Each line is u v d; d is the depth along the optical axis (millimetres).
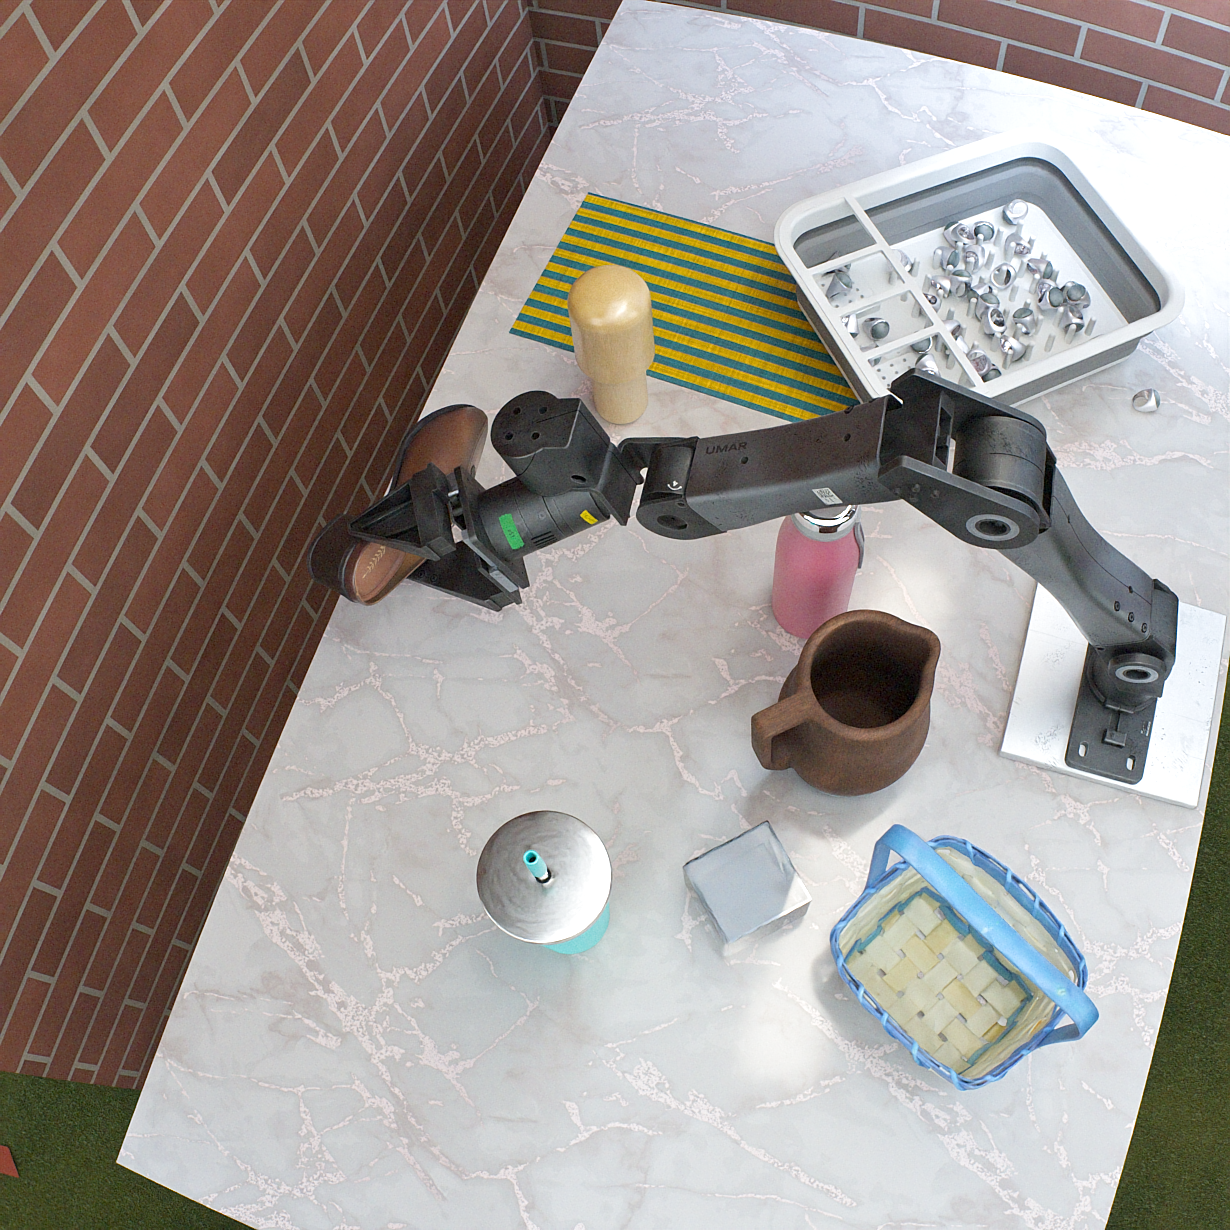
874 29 1647
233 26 1174
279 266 1432
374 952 1095
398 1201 1006
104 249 1112
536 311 1347
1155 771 1081
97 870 1423
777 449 905
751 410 1277
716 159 1415
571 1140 1017
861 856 1093
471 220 1923
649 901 1094
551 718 1168
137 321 1202
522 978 1076
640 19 1524
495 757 1158
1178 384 1250
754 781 1128
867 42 1478
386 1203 1006
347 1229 998
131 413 1243
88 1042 1493
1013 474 821
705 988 1060
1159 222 1336
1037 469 831
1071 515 893
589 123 1454
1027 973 820
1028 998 1010
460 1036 1060
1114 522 1195
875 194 1245
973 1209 961
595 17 1820
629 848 1114
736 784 1129
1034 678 1127
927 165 1245
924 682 965
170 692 1487
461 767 1157
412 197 1703
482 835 1130
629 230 1380
